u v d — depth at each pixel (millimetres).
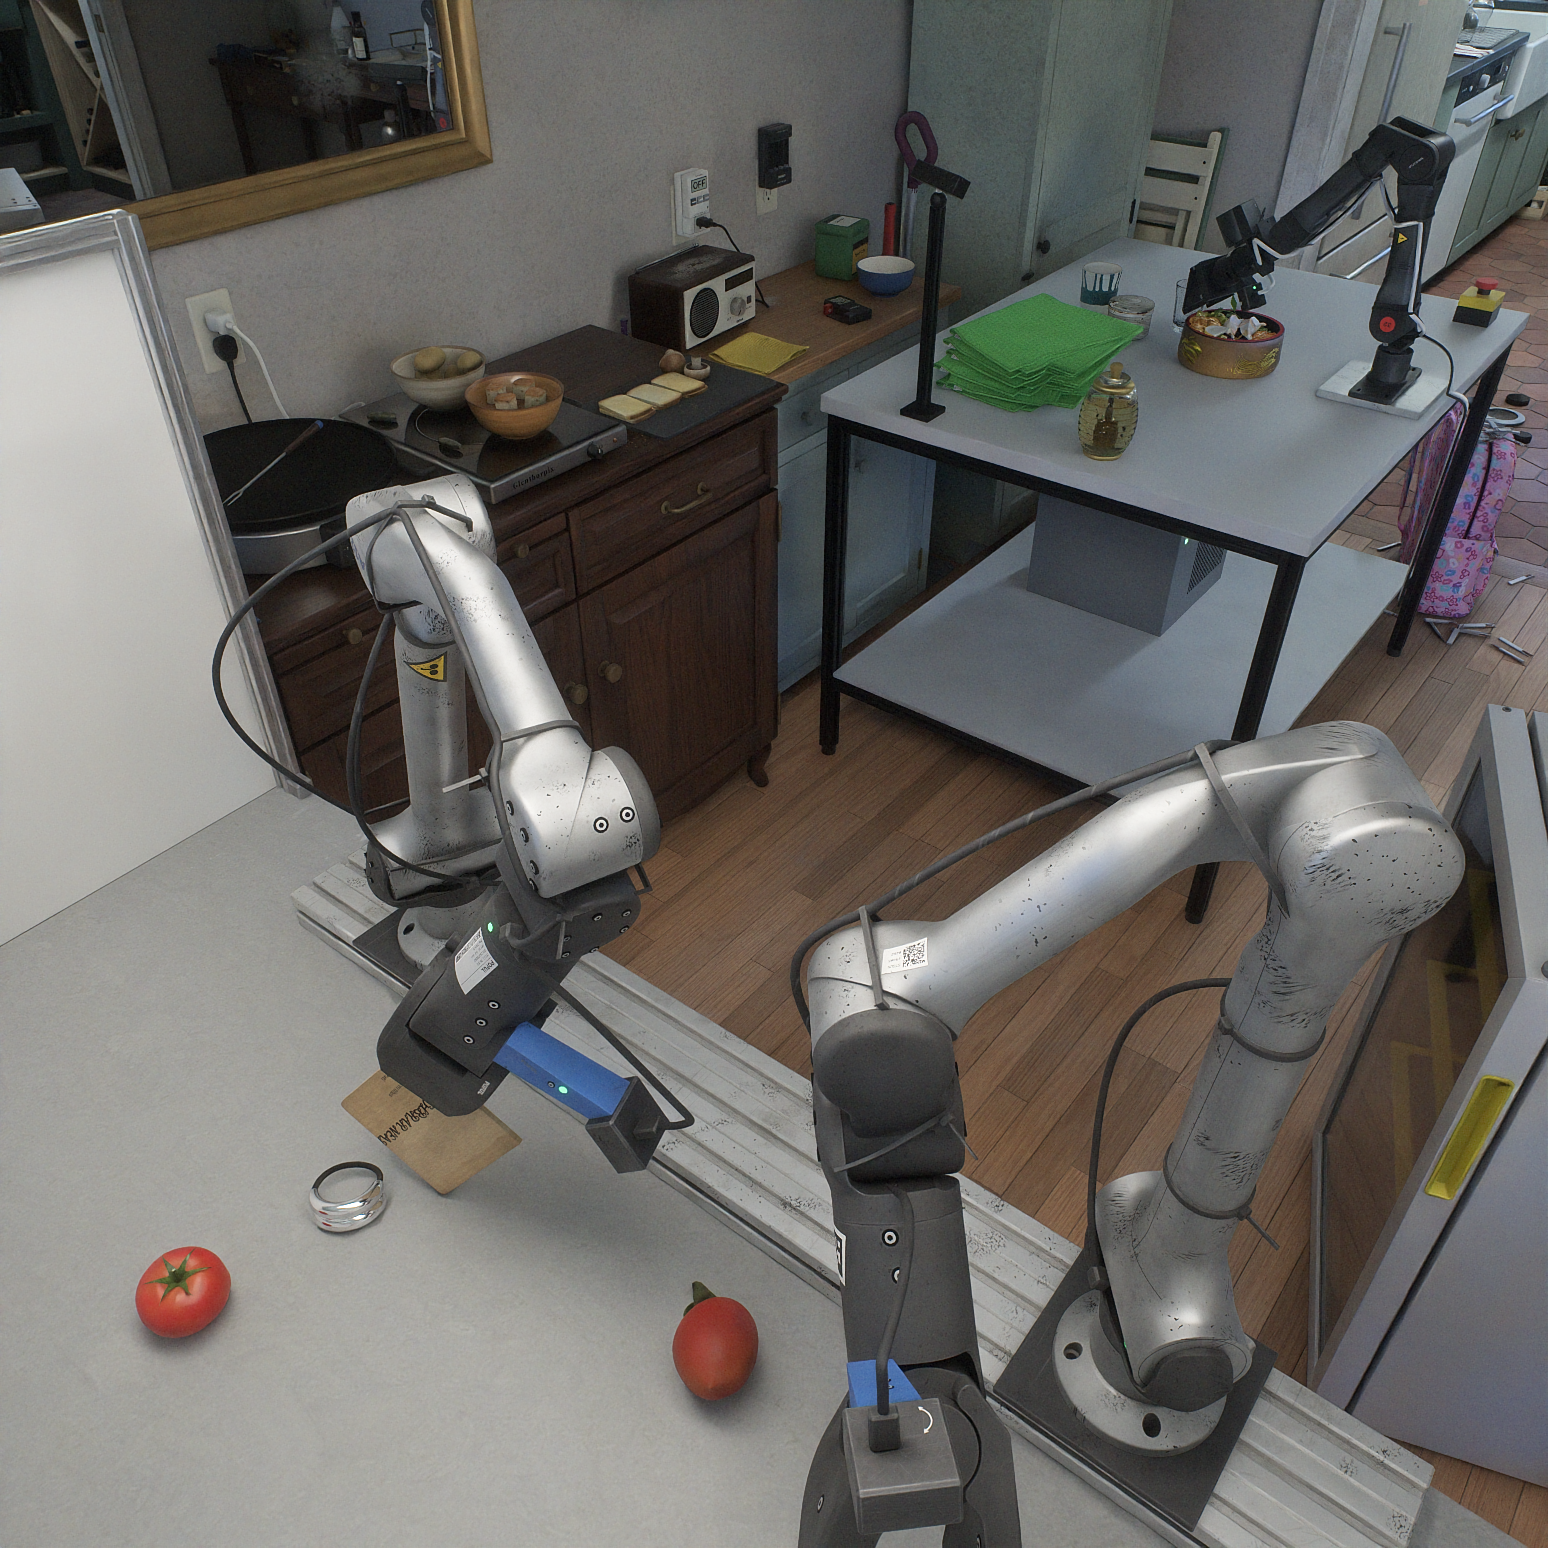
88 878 1242
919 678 2763
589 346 2433
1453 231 5141
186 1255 901
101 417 1085
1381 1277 1559
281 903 1239
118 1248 957
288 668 1692
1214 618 2948
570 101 2335
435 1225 969
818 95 2847
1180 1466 789
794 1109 1000
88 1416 862
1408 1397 1675
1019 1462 835
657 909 2542
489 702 703
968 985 581
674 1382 876
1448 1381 1630
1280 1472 799
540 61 2254
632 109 2453
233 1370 885
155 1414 862
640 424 2137
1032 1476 829
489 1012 794
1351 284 2890
